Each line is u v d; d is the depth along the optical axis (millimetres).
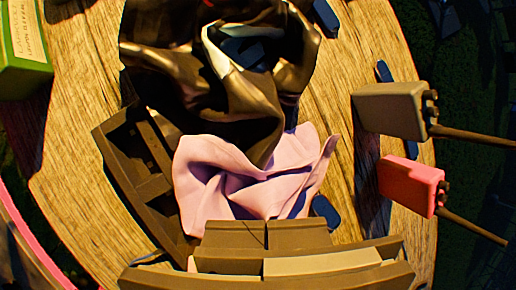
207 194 197
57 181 215
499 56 1514
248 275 71
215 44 181
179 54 192
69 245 227
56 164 212
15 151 193
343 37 262
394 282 52
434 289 1787
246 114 169
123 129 220
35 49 159
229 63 168
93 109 216
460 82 1301
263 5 156
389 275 52
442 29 1159
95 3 196
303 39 181
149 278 57
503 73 1570
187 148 188
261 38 233
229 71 165
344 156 285
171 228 234
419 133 182
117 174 195
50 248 861
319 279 57
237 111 166
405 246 352
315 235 82
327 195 288
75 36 197
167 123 194
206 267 71
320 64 261
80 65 205
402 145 306
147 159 230
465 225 152
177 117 206
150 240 250
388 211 321
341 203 295
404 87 189
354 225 308
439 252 1594
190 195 202
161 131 189
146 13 178
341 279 55
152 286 55
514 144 84
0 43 102
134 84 182
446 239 1560
